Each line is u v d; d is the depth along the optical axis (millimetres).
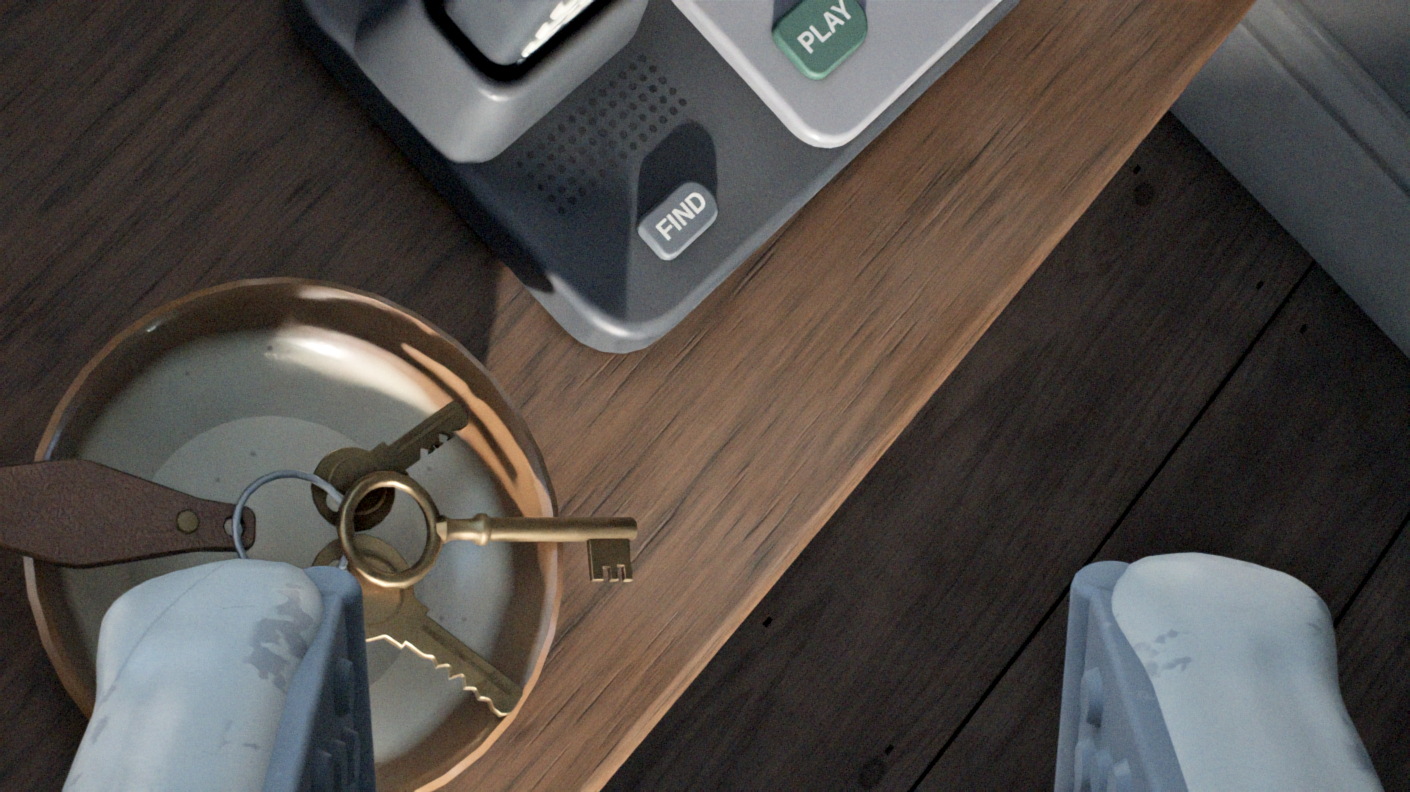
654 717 661
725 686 1528
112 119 649
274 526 633
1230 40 1640
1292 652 131
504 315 672
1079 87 748
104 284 638
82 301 635
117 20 655
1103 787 131
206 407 631
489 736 613
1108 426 1657
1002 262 725
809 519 687
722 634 672
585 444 671
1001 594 1603
